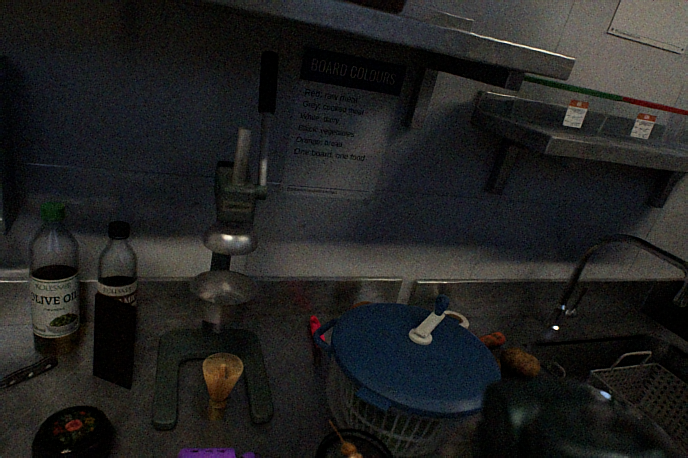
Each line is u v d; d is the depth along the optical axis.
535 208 1.234
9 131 0.742
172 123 0.838
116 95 0.788
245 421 0.786
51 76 0.745
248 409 0.811
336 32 0.862
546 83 0.875
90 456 0.635
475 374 0.729
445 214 1.141
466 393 0.688
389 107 0.962
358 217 1.061
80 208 0.851
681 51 1.153
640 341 1.435
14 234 0.833
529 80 0.911
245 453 0.666
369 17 0.571
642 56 1.124
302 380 0.904
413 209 1.102
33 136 0.775
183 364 0.880
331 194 1.009
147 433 0.727
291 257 1.049
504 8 0.951
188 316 1.004
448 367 0.722
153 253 0.937
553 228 1.291
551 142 0.837
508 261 1.291
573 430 0.280
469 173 1.109
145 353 0.886
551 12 0.990
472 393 0.691
